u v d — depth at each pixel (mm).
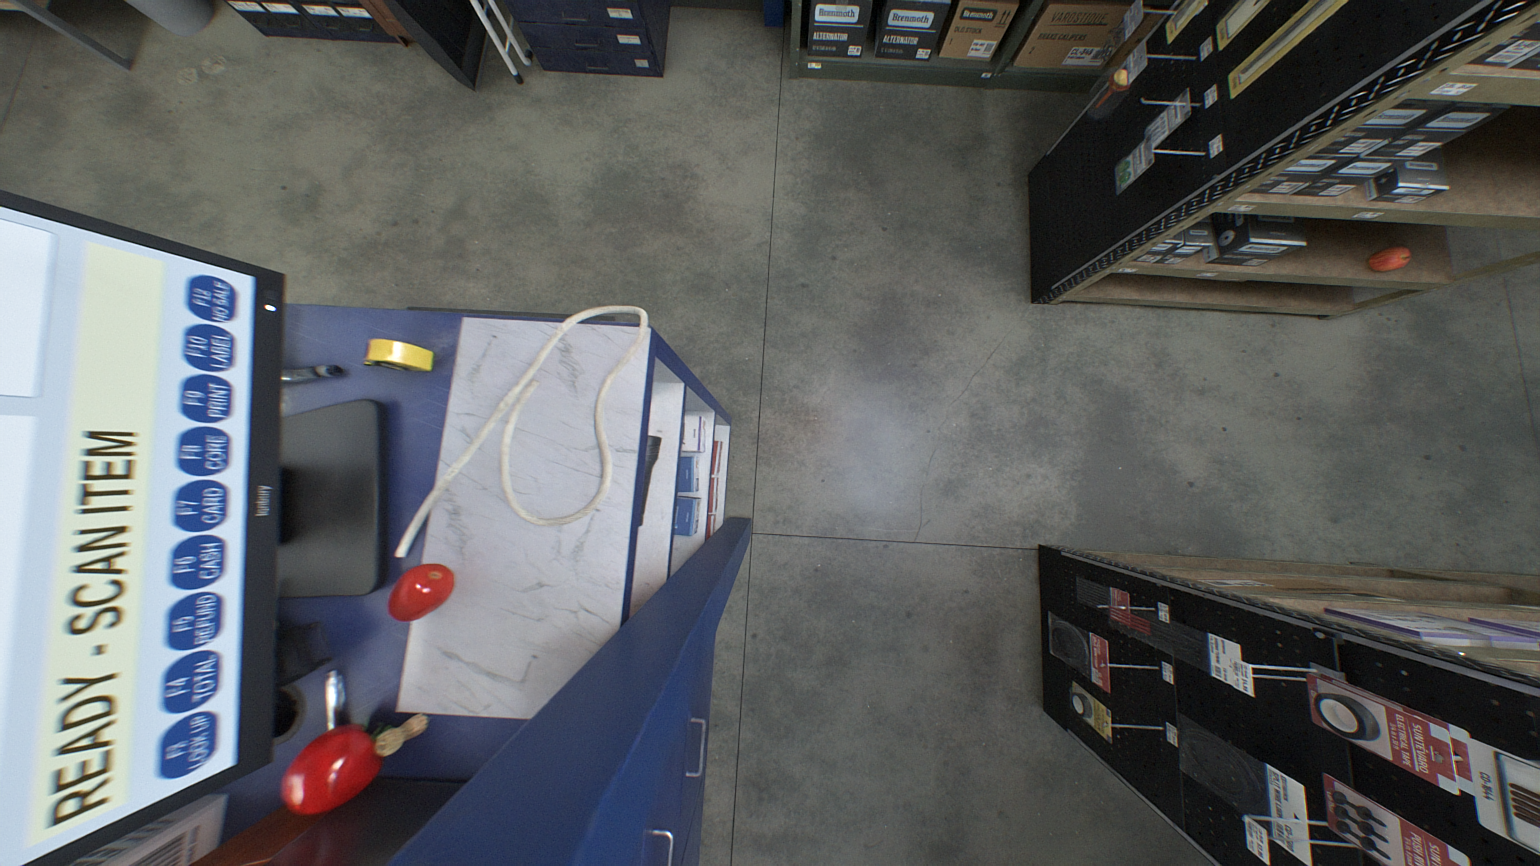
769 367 1524
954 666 1387
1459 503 1473
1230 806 812
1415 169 917
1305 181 919
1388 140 807
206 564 331
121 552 296
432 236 1586
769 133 1656
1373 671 632
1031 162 1647
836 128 1662
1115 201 1187
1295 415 1513
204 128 1642
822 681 1378
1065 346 1543
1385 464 1491
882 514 1454
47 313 285
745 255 1584
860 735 1356
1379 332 1559
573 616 446
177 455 327
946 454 1485
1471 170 975
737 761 1349
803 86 1687
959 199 1622
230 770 326
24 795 252
